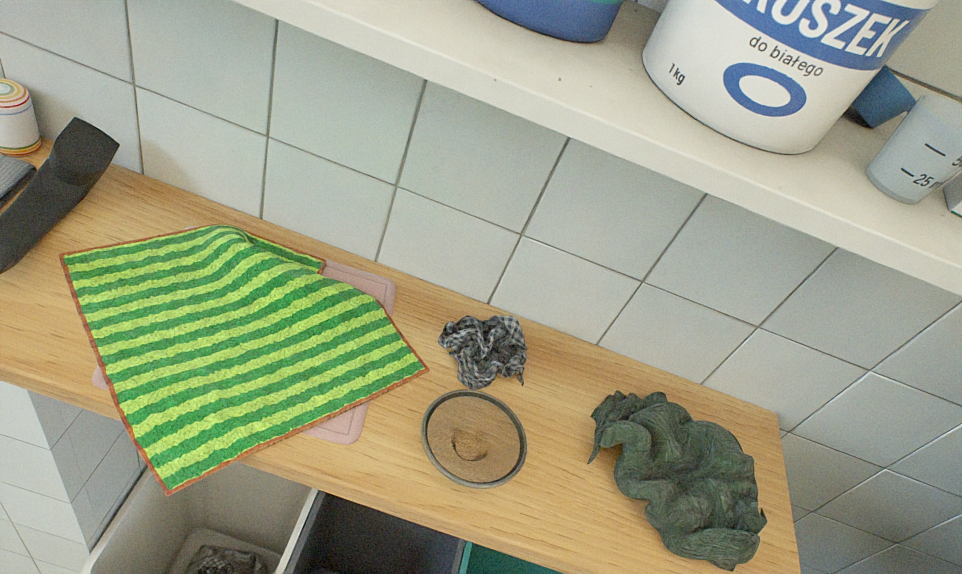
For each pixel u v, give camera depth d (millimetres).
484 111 640
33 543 999
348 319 723
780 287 718
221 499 1327
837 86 394
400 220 761
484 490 653
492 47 403
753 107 404
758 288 725
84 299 648
